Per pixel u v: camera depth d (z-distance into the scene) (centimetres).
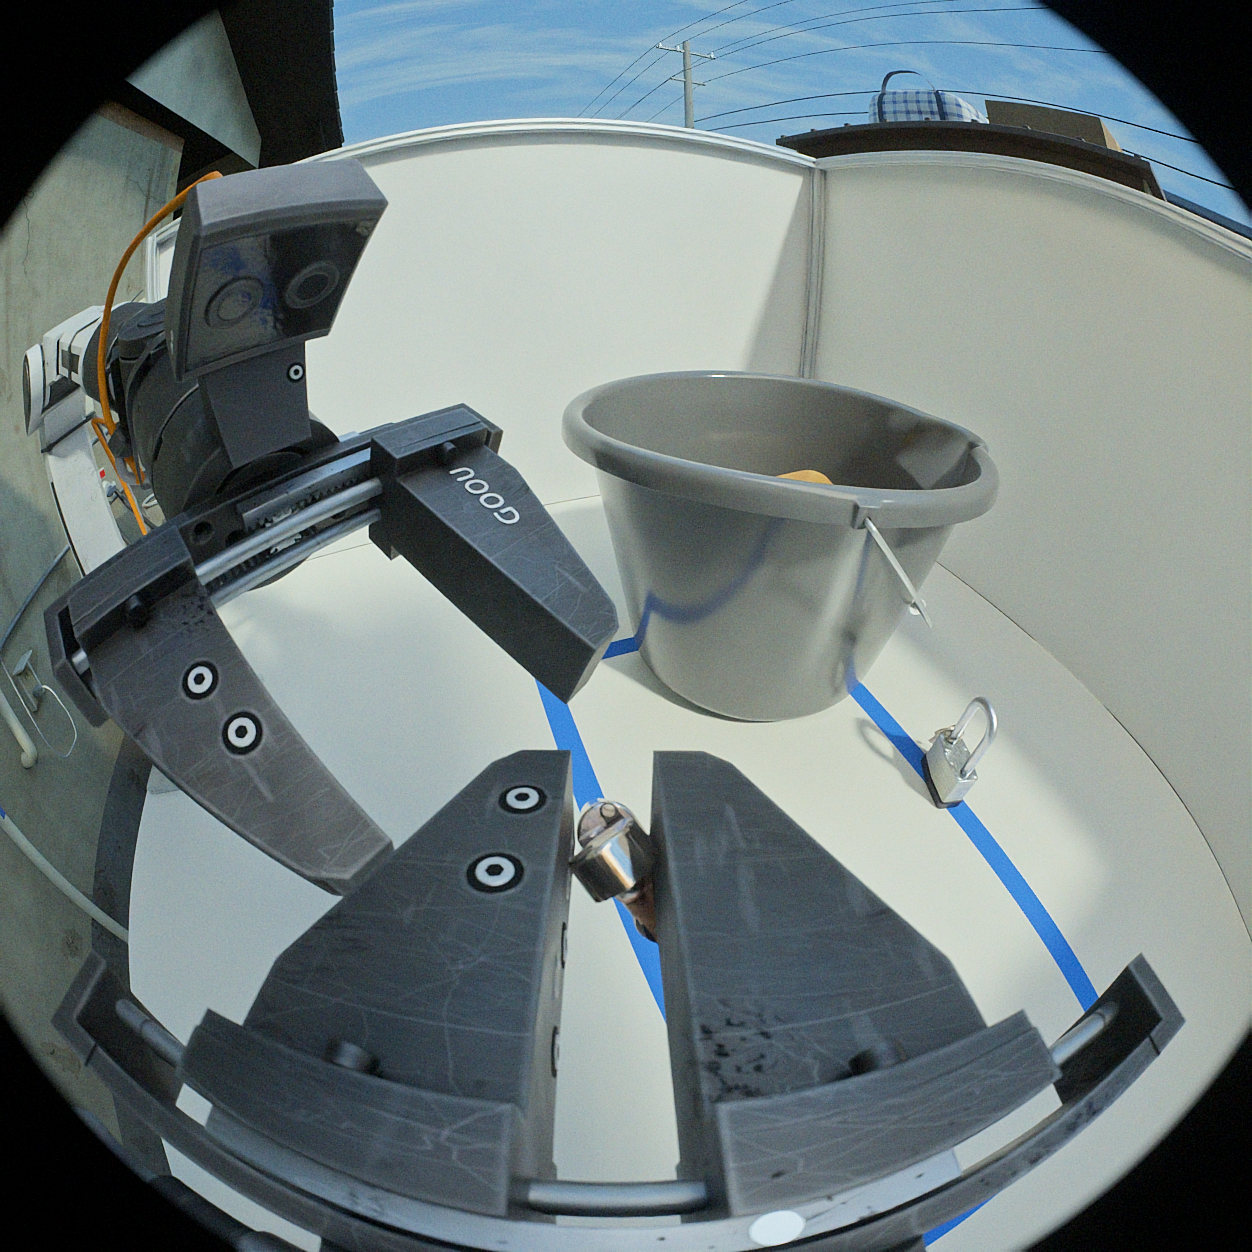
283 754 6.8
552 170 46.5
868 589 28.7
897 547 26.4
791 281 67.2
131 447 12.5
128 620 6.1
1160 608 30.4
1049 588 46.0
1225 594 20.6
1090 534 38.6
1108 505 35.2
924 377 55.8
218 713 6.6
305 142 152.3
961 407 51.8
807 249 64.0
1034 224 28.1
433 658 49.1
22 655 41.6
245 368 7.7
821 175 53.7
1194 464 21.8
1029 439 43.4
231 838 30.3
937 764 34.4
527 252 53.3
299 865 5.8
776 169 53.4
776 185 55.4
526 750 9.5
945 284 45.7
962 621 52.7
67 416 15.9
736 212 57.3
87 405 66.8
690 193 53.8
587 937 27.7
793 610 30.0
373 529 13.7
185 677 6.5
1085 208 19.4
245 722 6.7
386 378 56.9
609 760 39.2
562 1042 21.9
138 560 6.6
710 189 54.0
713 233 58.8
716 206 56.0
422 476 12.2
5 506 33.1
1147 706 33.0
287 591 60.0
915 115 83.2
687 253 60.0
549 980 5.2
